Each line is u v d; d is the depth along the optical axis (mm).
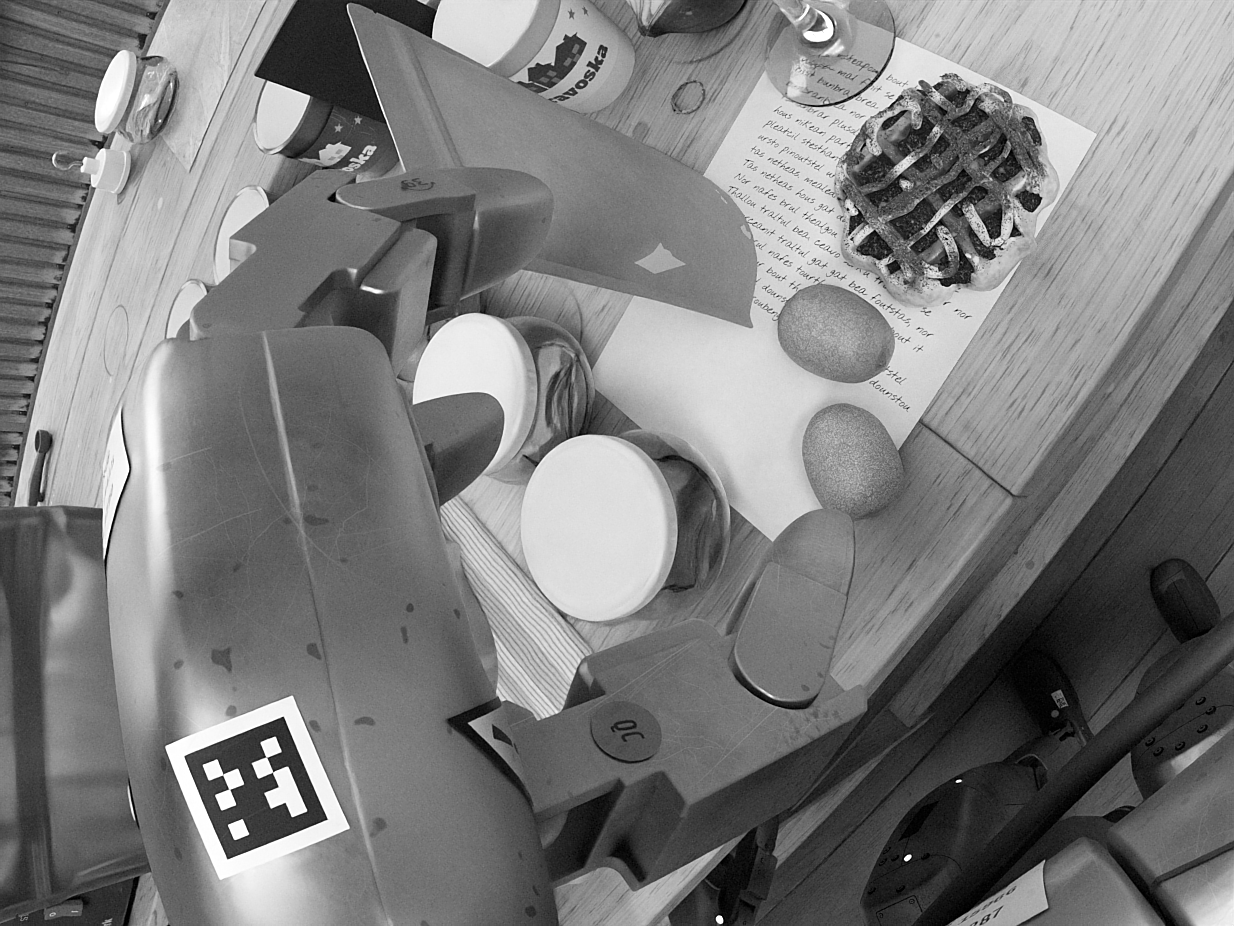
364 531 83
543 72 425
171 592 72
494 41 460
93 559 336
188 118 715
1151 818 76
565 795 96
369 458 89
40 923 512
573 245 308
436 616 83
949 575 362
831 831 1320
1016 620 1163
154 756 69
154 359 90
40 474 930
